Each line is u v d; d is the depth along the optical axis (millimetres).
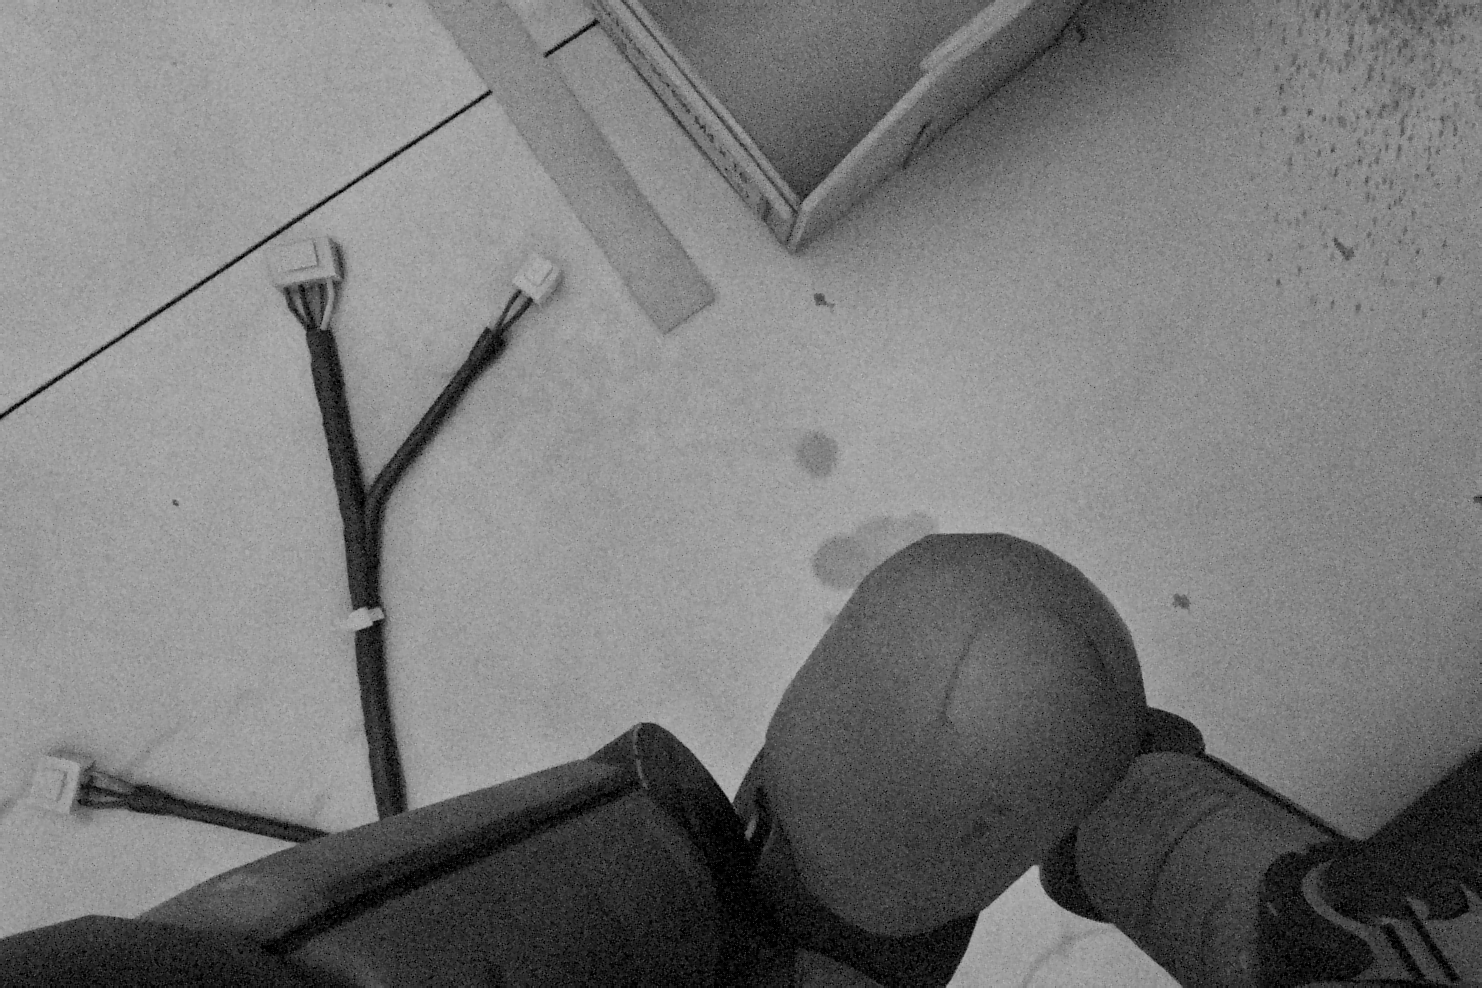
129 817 327
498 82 345
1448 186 361
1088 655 75
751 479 343
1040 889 340
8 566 329
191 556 332
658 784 81
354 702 332
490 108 346
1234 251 356
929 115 308
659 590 339
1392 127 361
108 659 329
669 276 344
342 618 333
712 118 311
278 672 332
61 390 333
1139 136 356
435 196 343
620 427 342
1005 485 347
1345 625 350
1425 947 84
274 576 333
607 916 60
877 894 82
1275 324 355
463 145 344
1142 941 110
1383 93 362
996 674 73
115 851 326
